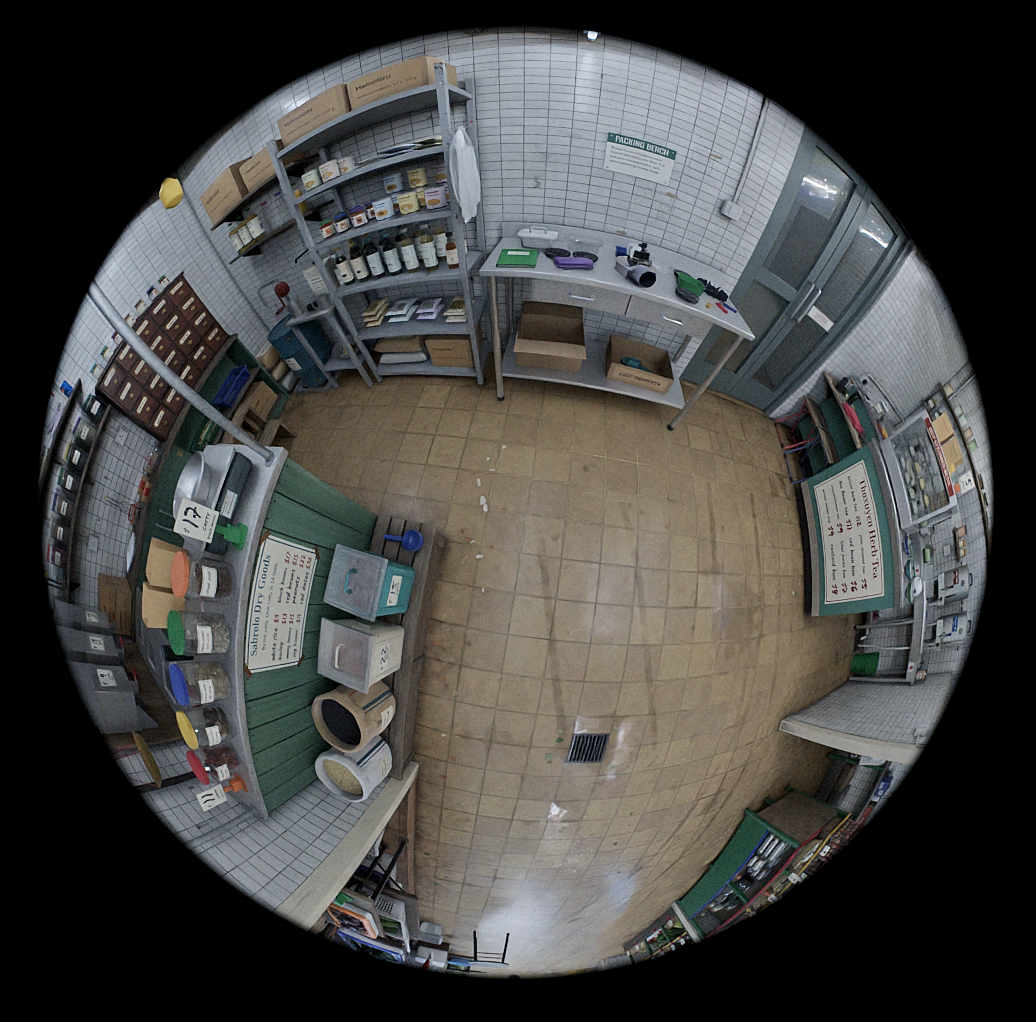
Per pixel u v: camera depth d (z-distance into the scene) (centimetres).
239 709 31.2
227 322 95.7
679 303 73.6
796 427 157.5
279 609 56.7
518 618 119.7
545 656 113.6
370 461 146.9
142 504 52.1
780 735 79.0
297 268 95.2
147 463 54.8
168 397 59.1
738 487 141.0
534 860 62.3
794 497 138.7
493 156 49.7
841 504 89.6
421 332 125.7
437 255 94.4
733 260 69.8
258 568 49.7
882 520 53.5
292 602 62.8
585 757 96.4
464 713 103.6
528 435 151.1
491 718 102.9
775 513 134.8
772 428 159.2
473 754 95.4
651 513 135.9
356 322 151.6
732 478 143.1
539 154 47.7
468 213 61.0
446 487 141.0
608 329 143.0
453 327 123.9
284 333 113.7
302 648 65.0
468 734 99.5
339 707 64.0
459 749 96.2
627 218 72.2
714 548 128.6
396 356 152.1
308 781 45.2
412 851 58.5
